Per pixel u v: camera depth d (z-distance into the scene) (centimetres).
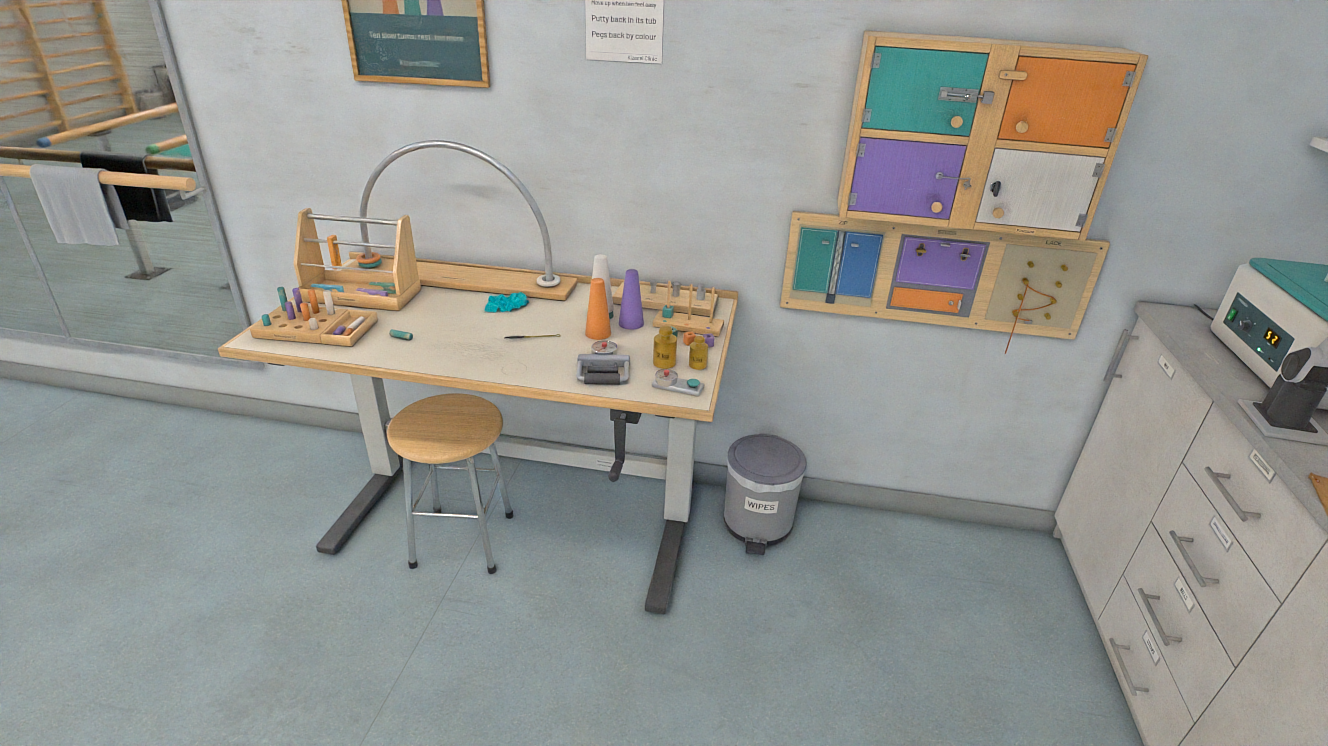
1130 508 188.9
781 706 182.4
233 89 215.8
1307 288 153.1
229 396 282.2
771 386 233.3
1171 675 161.1
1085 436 220.7
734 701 183.4
